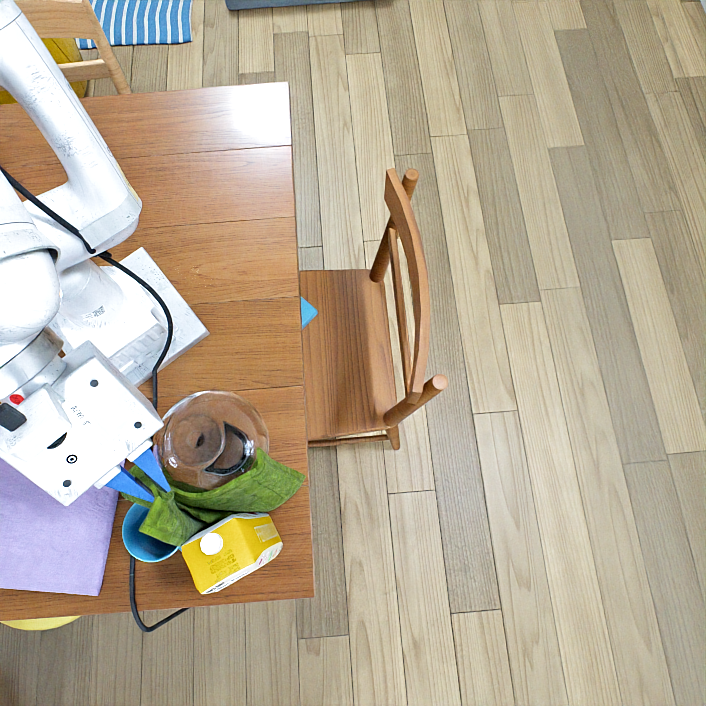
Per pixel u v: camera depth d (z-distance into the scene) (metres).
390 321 1.574
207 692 1.273
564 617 1.317
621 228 1.667
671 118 1.802
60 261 0.530
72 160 0.473
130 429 0.422
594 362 1.528
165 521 0.481
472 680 1.276
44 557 0.681
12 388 0.361
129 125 0.906
